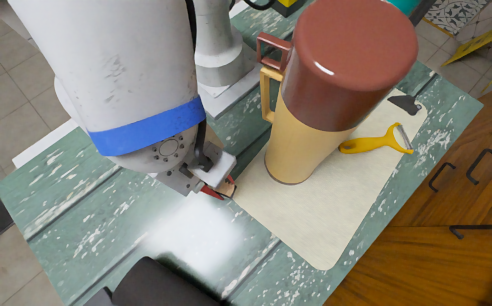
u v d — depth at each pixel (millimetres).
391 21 167
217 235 436
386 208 451
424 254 641
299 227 436
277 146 321
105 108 124
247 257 424
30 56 1635
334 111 182
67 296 404
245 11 625
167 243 432
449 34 1683
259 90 542
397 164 481
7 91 1539
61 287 409
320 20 168
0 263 1194
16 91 1539
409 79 550
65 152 493
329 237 430
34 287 1157
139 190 465
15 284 1162
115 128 132
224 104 511
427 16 1743
